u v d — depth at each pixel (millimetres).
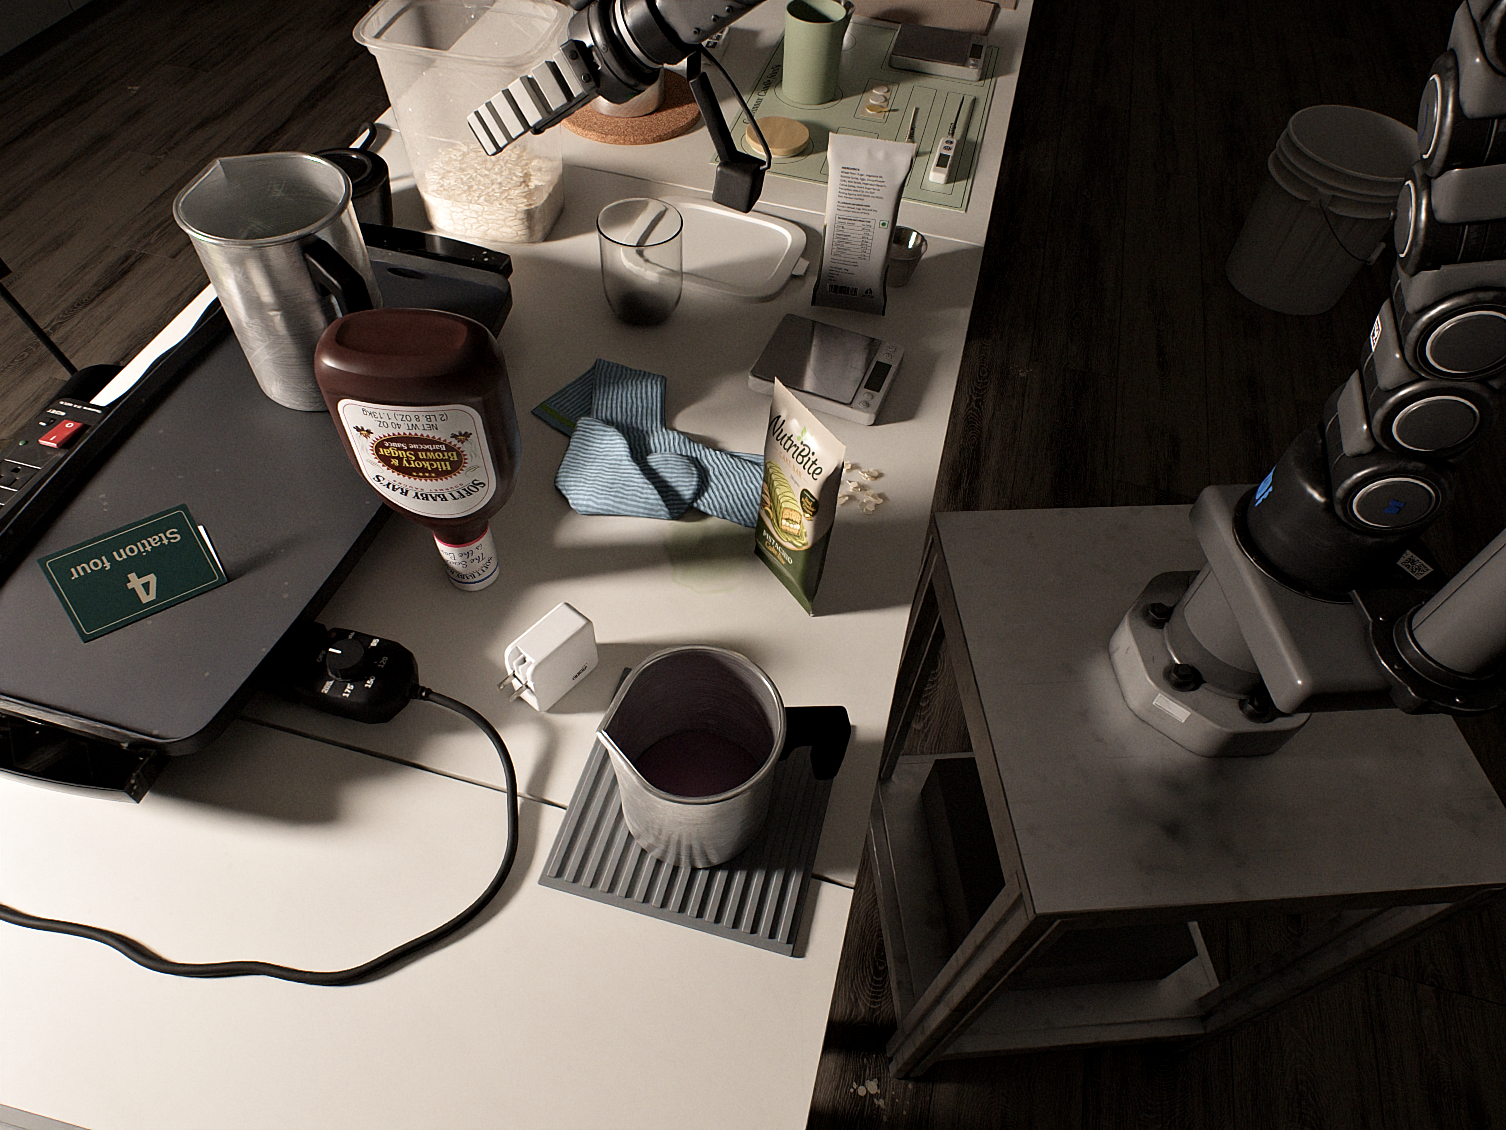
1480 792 780
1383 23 3280
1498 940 1382
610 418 869
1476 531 1867
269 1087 544
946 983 944
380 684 654
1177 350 2155
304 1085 546
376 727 683
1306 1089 1250
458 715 692
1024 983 1137
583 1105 547
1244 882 724
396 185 1091
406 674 665
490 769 668
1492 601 560
